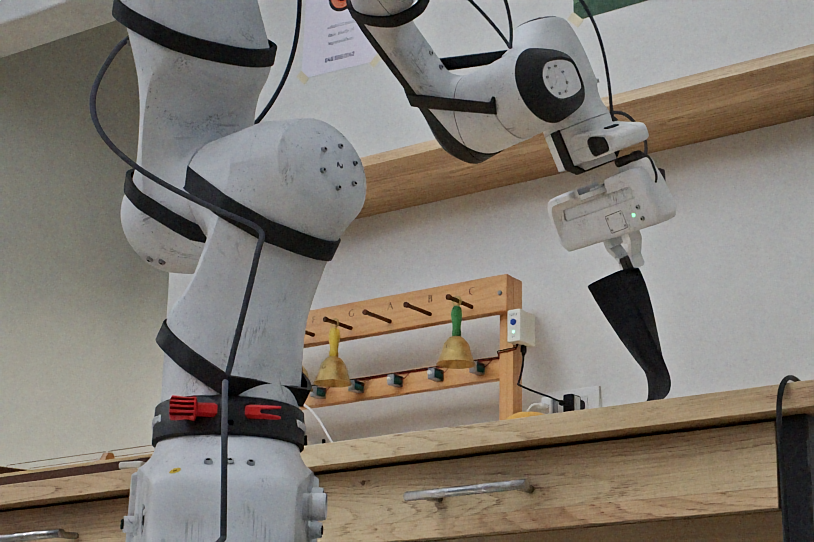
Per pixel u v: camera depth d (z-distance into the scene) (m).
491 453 1.397
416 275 2.334
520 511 1.346
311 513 0.948
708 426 1.274
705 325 2.041
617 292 1.487
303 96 2.554
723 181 2.076
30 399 3.529
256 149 0.966
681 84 1.910
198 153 1.013
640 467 1.291
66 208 3.715
